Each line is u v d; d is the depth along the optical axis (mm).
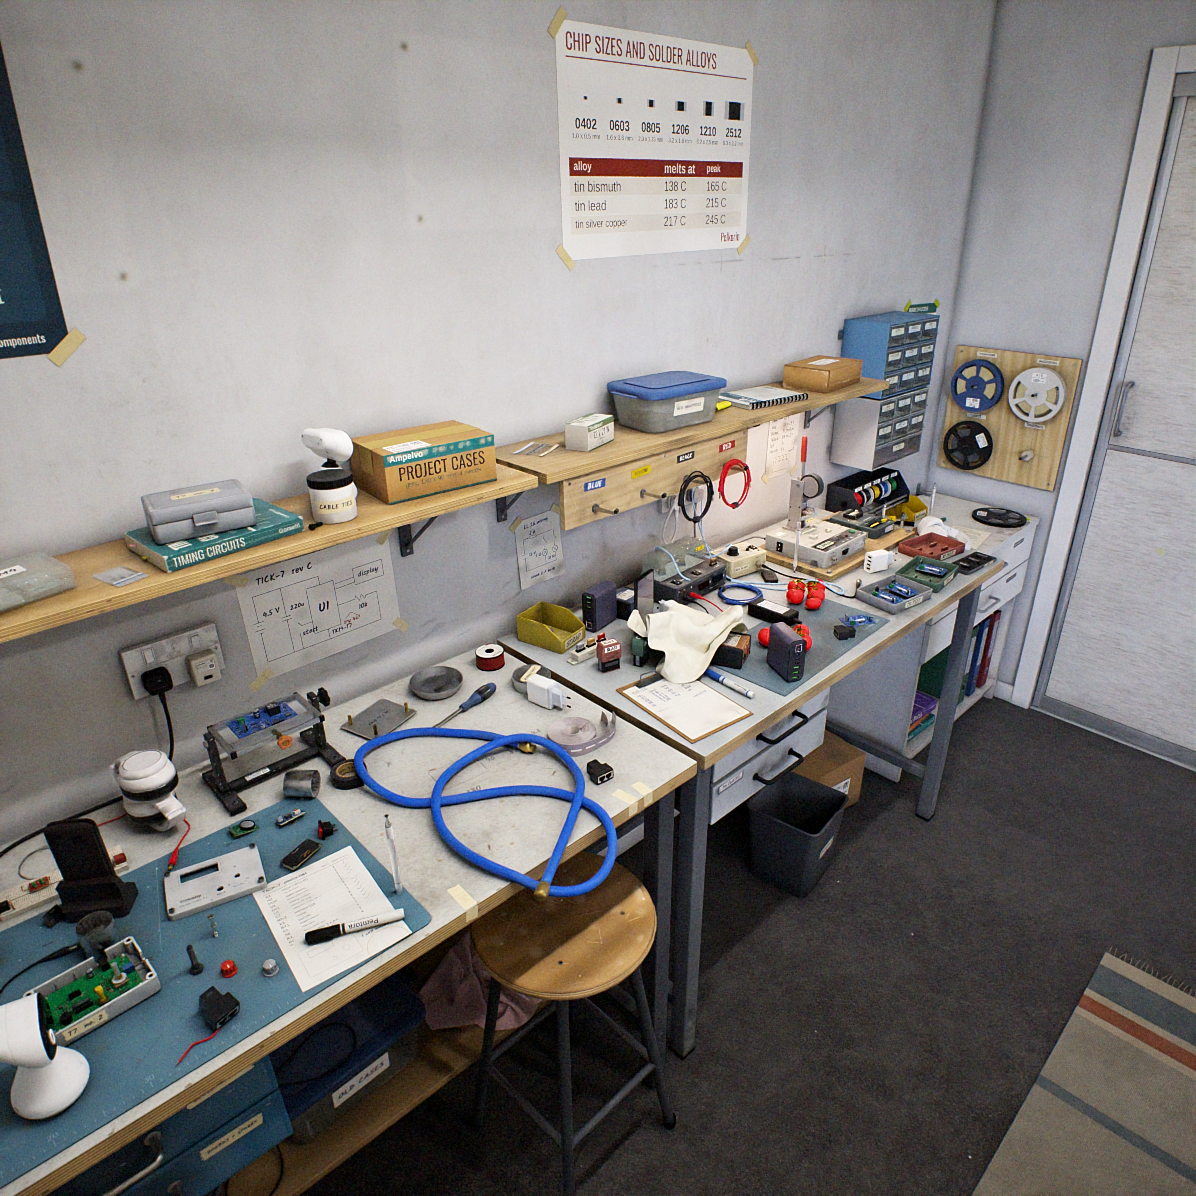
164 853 1214
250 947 1053
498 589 1800
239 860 1182
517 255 1568
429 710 1560
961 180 2631
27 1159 804
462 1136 1685
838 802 2306
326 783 1364
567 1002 1363
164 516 1129
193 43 1098
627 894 1476
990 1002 1953
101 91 1045
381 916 1082
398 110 1323
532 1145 1668
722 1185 1590
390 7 1262
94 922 1049
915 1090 1758
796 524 2215
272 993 990
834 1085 1775
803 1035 1888
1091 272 2514
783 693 1594
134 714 1333
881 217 2377
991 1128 1676
